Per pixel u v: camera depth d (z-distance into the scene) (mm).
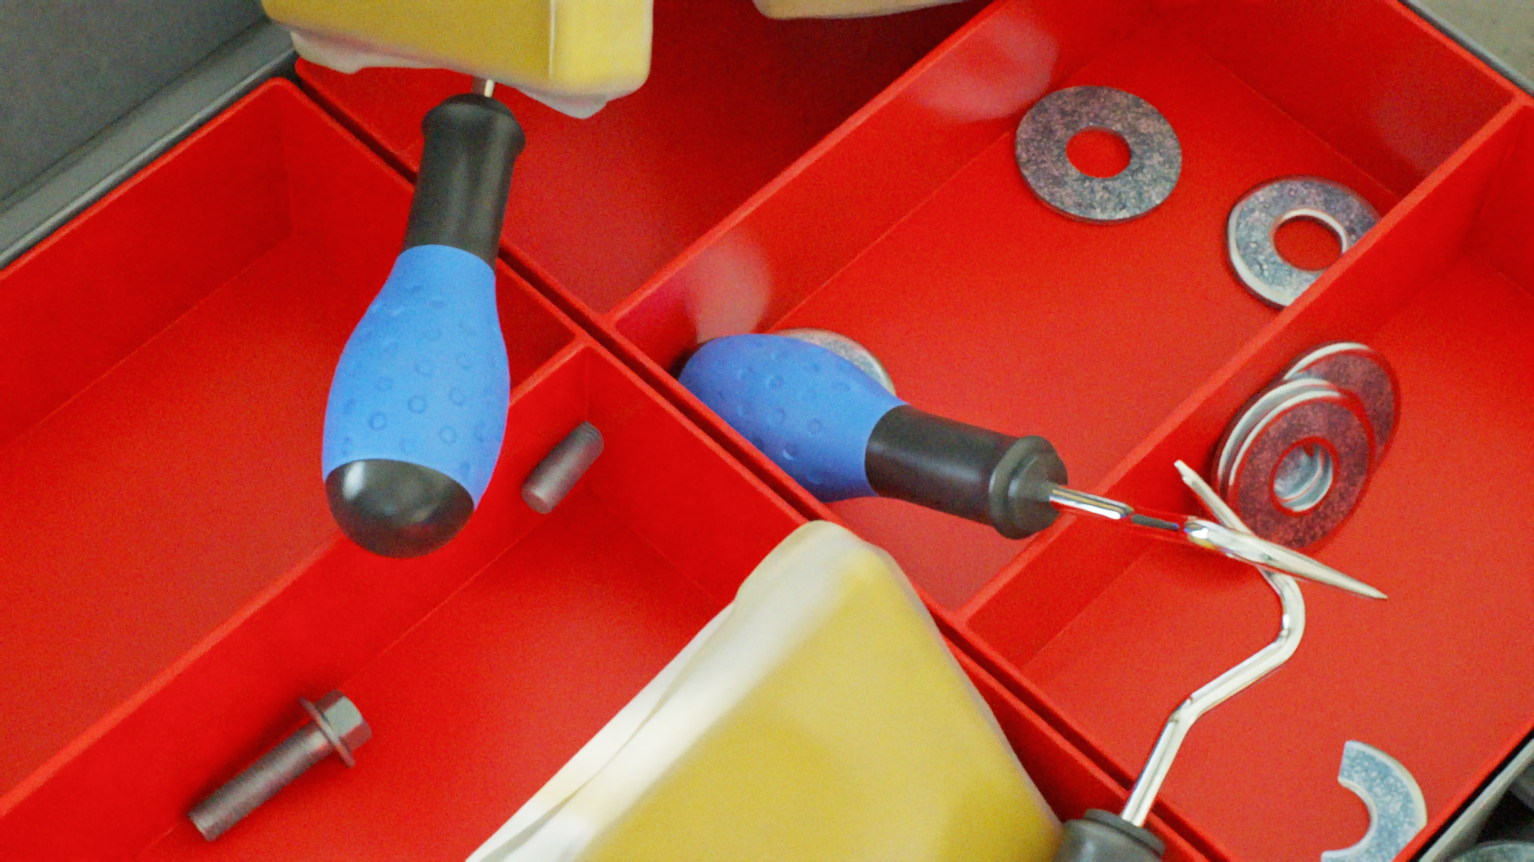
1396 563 786
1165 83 861
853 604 645
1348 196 840
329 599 712
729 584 756
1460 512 795
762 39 860
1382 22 807
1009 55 815
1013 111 843
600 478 772
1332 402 768
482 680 752
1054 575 731
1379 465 793
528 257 742
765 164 838
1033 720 687
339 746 721
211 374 792
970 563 777
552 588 766
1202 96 860
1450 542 790
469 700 748
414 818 731
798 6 777
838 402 736
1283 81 851
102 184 745
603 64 689
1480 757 758
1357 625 775
